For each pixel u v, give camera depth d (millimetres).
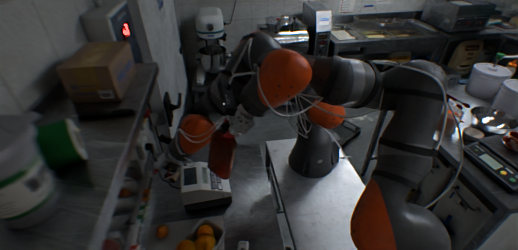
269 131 3081
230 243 1059
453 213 1589
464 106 1840
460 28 3043
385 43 2928
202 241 943
